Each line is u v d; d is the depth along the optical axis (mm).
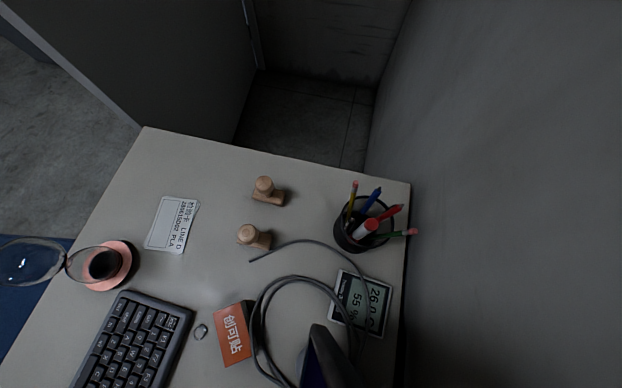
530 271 194
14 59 1623
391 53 1237
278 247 409
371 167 1048
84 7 485
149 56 671
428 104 519
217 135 1163
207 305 381
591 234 158
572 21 209
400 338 396
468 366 236
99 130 1399
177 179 465
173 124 821
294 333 365
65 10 454
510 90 268
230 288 390
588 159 170
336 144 1352
